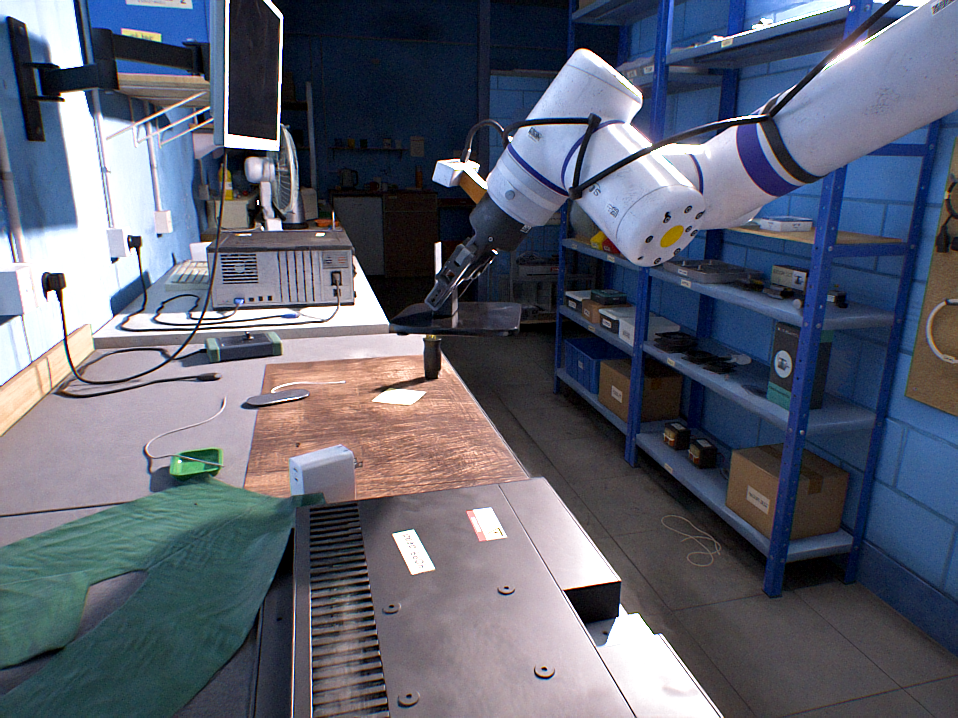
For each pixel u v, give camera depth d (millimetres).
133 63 1670
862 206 1947
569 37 3149
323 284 1872
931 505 1785
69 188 1504
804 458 2091
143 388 1266
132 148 2079
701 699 465
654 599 1945
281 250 1812
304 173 7088
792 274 2088
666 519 2382
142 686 554
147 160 2267
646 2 2868
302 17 6686
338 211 6723
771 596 1959
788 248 2258
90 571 702
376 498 735
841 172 1627
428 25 7017
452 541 654
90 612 645
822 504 1996
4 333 1146
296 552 635
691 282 2269
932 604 1793
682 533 2285
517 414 3345
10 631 613
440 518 695
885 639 1795
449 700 462
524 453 2901
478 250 841
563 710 455
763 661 1709
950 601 1741
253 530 784
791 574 2074
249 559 721
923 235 1758
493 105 4889
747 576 2059
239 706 537
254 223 3493
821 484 1971
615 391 2956
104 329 1609
